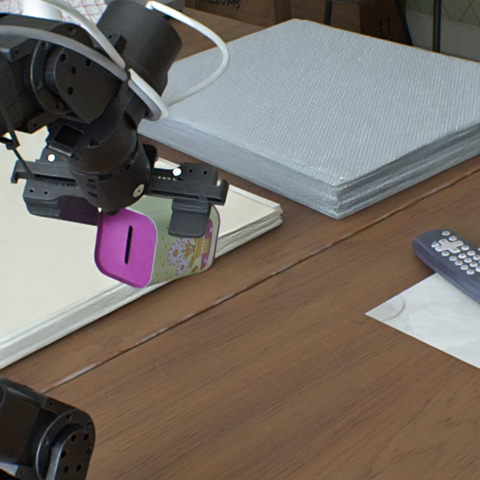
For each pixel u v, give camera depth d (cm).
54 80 75.4
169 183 91.5
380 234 134.6
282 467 99.5
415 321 117.8
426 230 134.6
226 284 127.5
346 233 135.5
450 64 168.1
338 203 138.3
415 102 156.4
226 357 115.0
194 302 124.7
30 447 83.5
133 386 111.9
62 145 81.5
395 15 402.9
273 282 127.0
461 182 144.8
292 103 159.7
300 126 152.3
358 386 108.9
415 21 413.0
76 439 84.9
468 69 165.8
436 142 145.6
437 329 116.2
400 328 116.9
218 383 111.2
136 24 83.1
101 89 78.9
